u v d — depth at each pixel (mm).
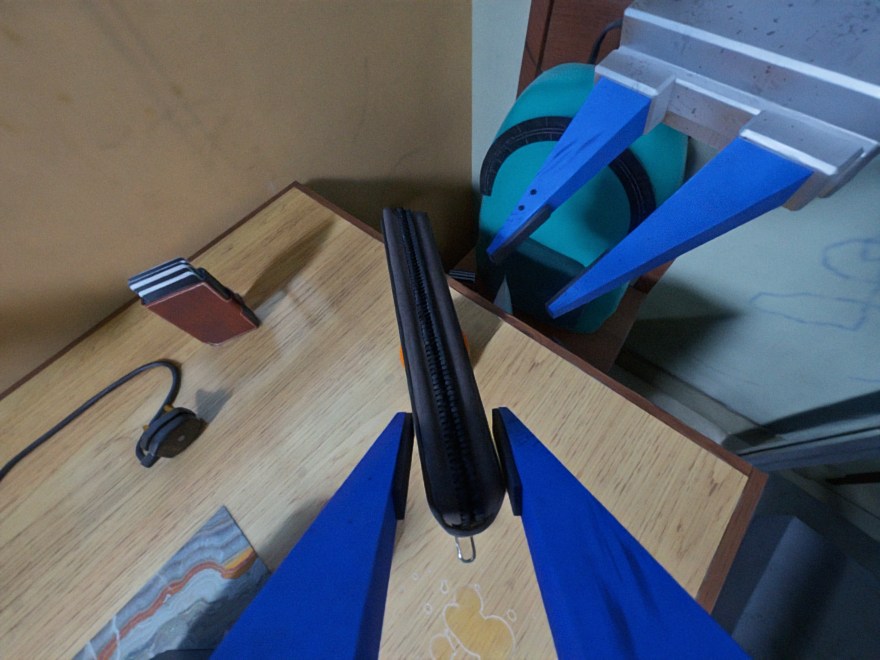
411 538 280
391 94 590
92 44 313
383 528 62
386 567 63
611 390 320
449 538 277
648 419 304
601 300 579
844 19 102
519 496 72
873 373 607
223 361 382
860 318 560
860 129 103
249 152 467
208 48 376
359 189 654
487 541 273
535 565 63
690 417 994
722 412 922
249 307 415
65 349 415
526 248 562
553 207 147
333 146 560
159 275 299
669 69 134
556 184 139
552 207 147
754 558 664
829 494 870
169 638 263
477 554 269
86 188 363
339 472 311
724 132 131
